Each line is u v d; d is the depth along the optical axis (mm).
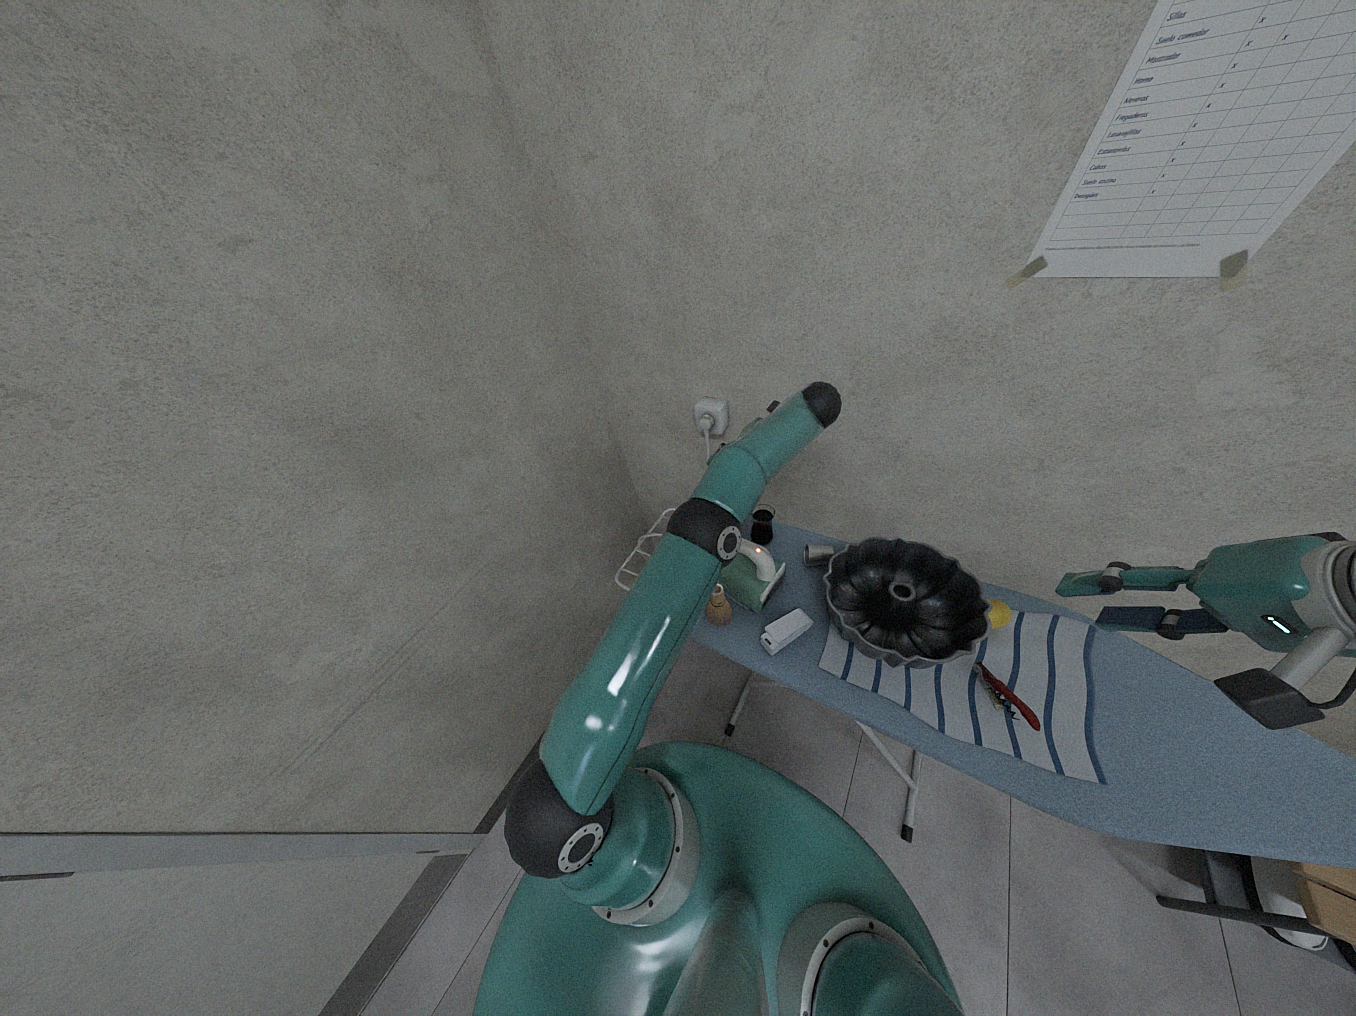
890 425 758
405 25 538
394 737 874
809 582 775
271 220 487
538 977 409
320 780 758
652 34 526
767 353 780
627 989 393
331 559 659
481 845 1271
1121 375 535
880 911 402
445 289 683
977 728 561
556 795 337
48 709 454
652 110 587
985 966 943
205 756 593
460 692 1005
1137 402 547
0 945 477
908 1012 283
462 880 1216
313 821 771
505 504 944
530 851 321
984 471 730
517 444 920
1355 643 215
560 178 736
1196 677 563
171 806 577
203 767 595
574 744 334
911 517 894
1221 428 522
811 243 607
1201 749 508
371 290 594
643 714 362
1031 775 516
